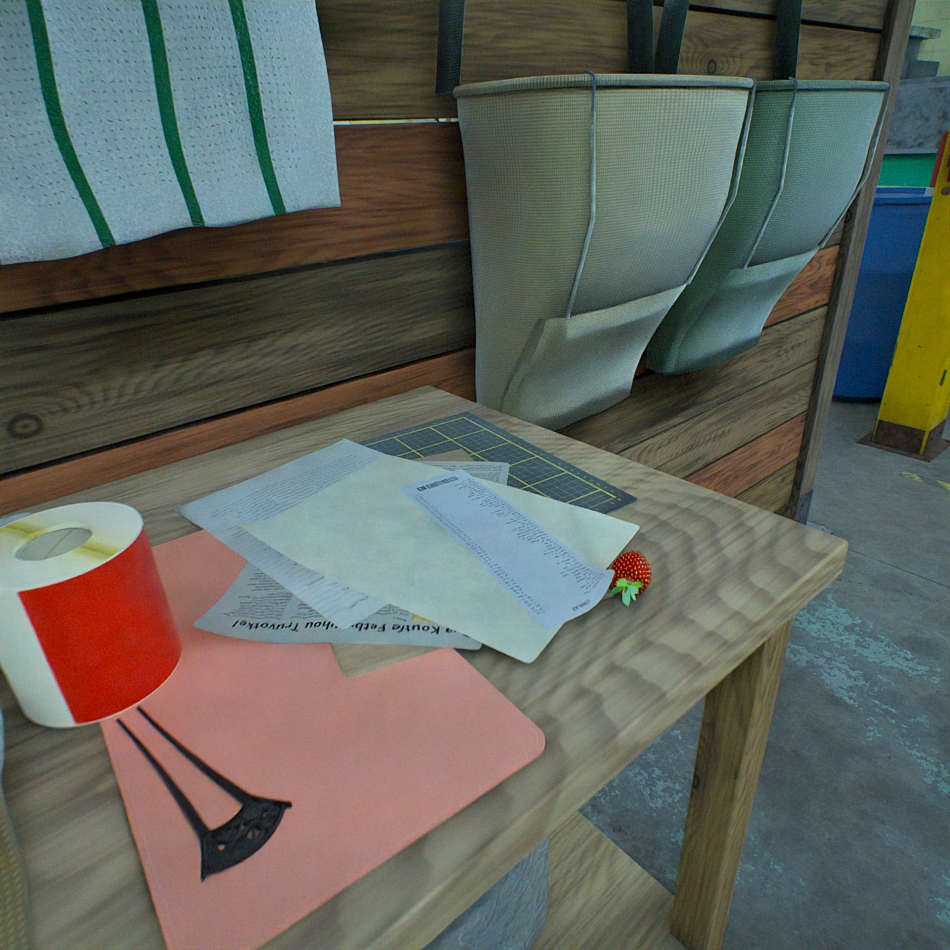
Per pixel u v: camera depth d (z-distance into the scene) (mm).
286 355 819
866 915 1105
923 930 1080
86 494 705
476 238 866
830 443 2735
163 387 736
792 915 1110
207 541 599
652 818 1278
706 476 1642
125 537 407
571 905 886
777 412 1788
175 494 696
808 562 537
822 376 1851
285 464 745
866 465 2546
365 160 803
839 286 1741
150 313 703
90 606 384
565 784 366
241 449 793
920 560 1984
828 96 990
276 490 674
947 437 2736
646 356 1313
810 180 1050
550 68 937
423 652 453
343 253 824
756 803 1296
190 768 378
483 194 821
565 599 501
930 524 2157
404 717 405
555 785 364
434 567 538
